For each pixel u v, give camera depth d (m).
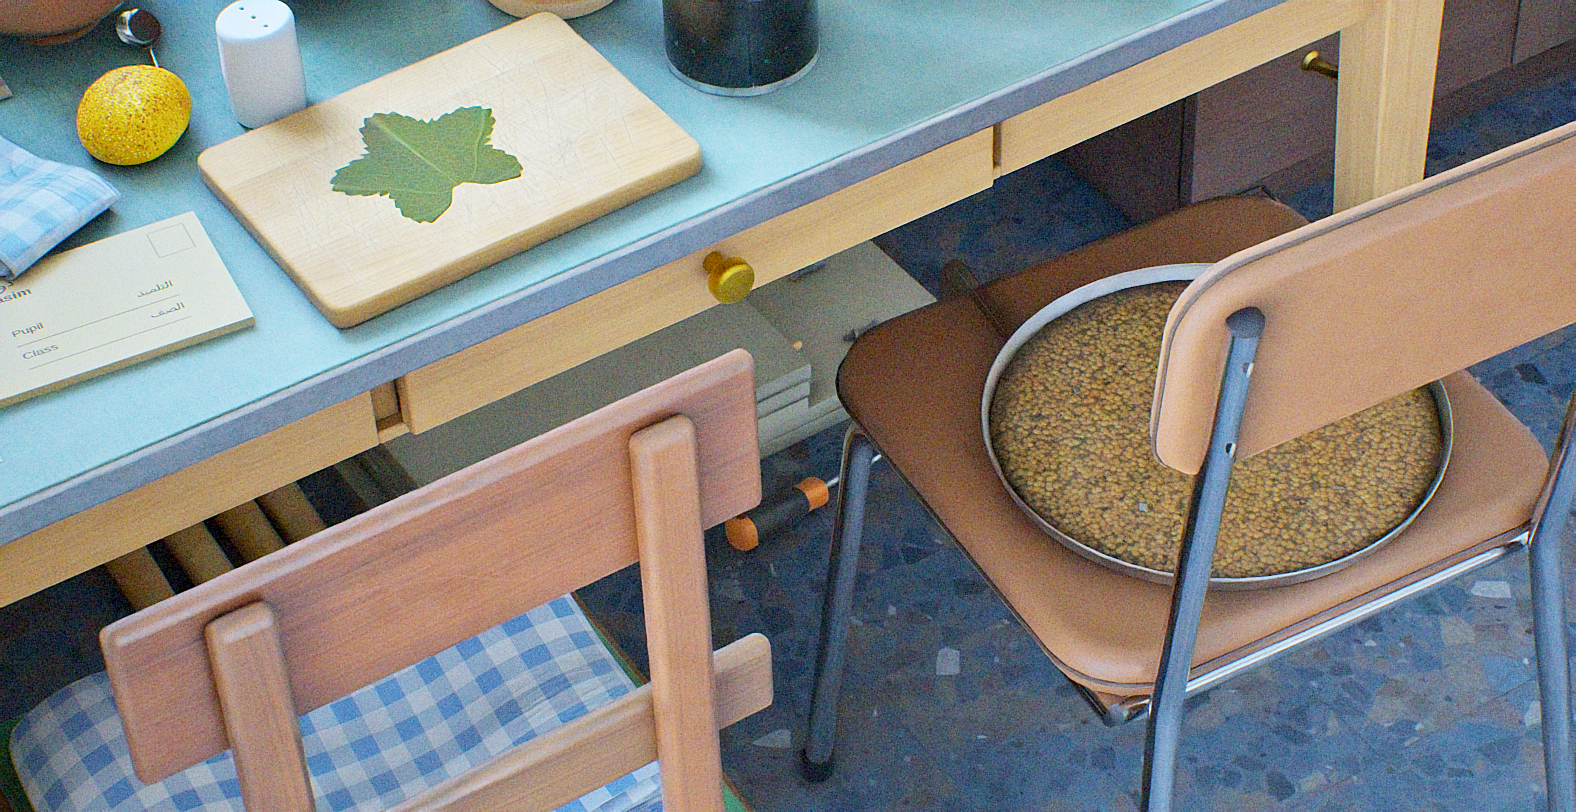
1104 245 2.408
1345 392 1.945
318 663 1.669
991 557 2.182
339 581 1.644
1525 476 2.212
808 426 2.941
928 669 2.734
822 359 2.978
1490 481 2.209
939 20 2.136
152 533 1.983
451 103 2.063
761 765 2.663
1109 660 2.108
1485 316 1.963
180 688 1.626
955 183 2.171
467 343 1.951
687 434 1.696
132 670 1.601
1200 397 1.871
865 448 2.375
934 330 2.345
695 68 2.080
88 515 1.947
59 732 2.031
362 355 1.915
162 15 2.174
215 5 2.180
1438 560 2.181
